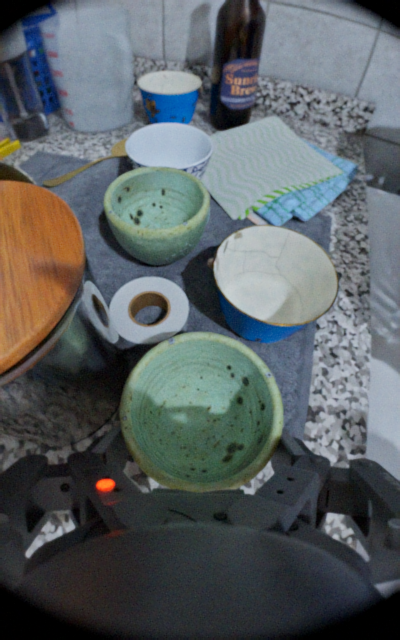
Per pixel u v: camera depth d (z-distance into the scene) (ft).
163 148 1.017
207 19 1.201
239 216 0.985
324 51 1.179
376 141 1.430
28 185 0.401
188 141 0.996
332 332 0.799
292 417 0.661
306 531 0.239
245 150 1.102
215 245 0.924
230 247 0.717
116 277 0.837
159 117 1.237
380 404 0.865
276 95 1.370
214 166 1.047
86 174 1.064
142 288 0.744
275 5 1.077
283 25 1.140
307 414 0.680
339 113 1.345
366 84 1.233
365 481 0.315
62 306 0.311
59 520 0.539
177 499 0.293
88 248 0.888
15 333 0.282
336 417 0.679
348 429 0.665
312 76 1.285
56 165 1.106
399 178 1.543
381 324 1.016
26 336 0.283
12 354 0.276
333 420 0.675
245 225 0.978
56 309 0.304
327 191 1.046
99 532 0.235
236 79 1.099
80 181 1.020
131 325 0.688
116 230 0.718
